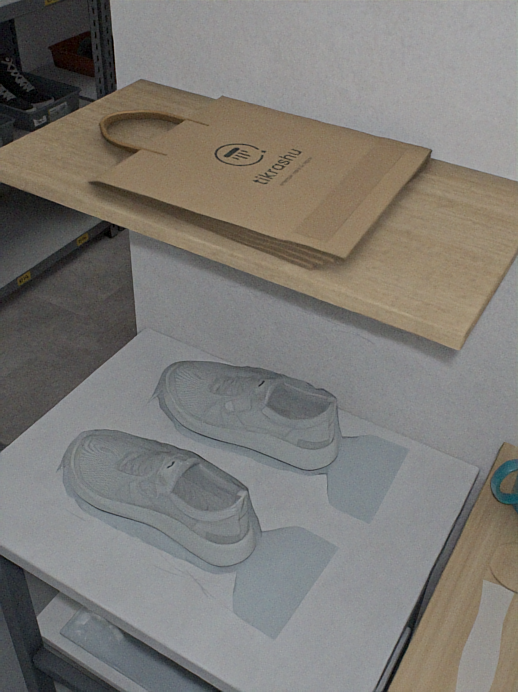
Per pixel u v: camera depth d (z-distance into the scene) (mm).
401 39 833
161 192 765
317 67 902
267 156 837
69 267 2827
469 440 1093
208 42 961
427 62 832
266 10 897
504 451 968
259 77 950
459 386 1050
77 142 884
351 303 676
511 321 952
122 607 914
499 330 968
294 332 1157
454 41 805
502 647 763
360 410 1175
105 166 841
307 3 866
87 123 925
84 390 1200
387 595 938
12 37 2765
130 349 1280
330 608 922
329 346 1136
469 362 1019
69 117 937
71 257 2879
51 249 2735
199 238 733
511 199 815
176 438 1128
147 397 1192
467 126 847
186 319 1271
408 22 819
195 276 1203
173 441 1123
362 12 839
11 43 2753
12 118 2398
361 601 931
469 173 858
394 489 1068
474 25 786
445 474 1092
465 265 713
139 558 967
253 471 1084
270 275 708
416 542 1000
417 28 818
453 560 839
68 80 2852
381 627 905
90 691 1234
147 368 1245
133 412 1166
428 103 856
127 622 901
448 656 753
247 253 716
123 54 1040
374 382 1128
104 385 1210
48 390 2319
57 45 2938
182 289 1236
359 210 754
